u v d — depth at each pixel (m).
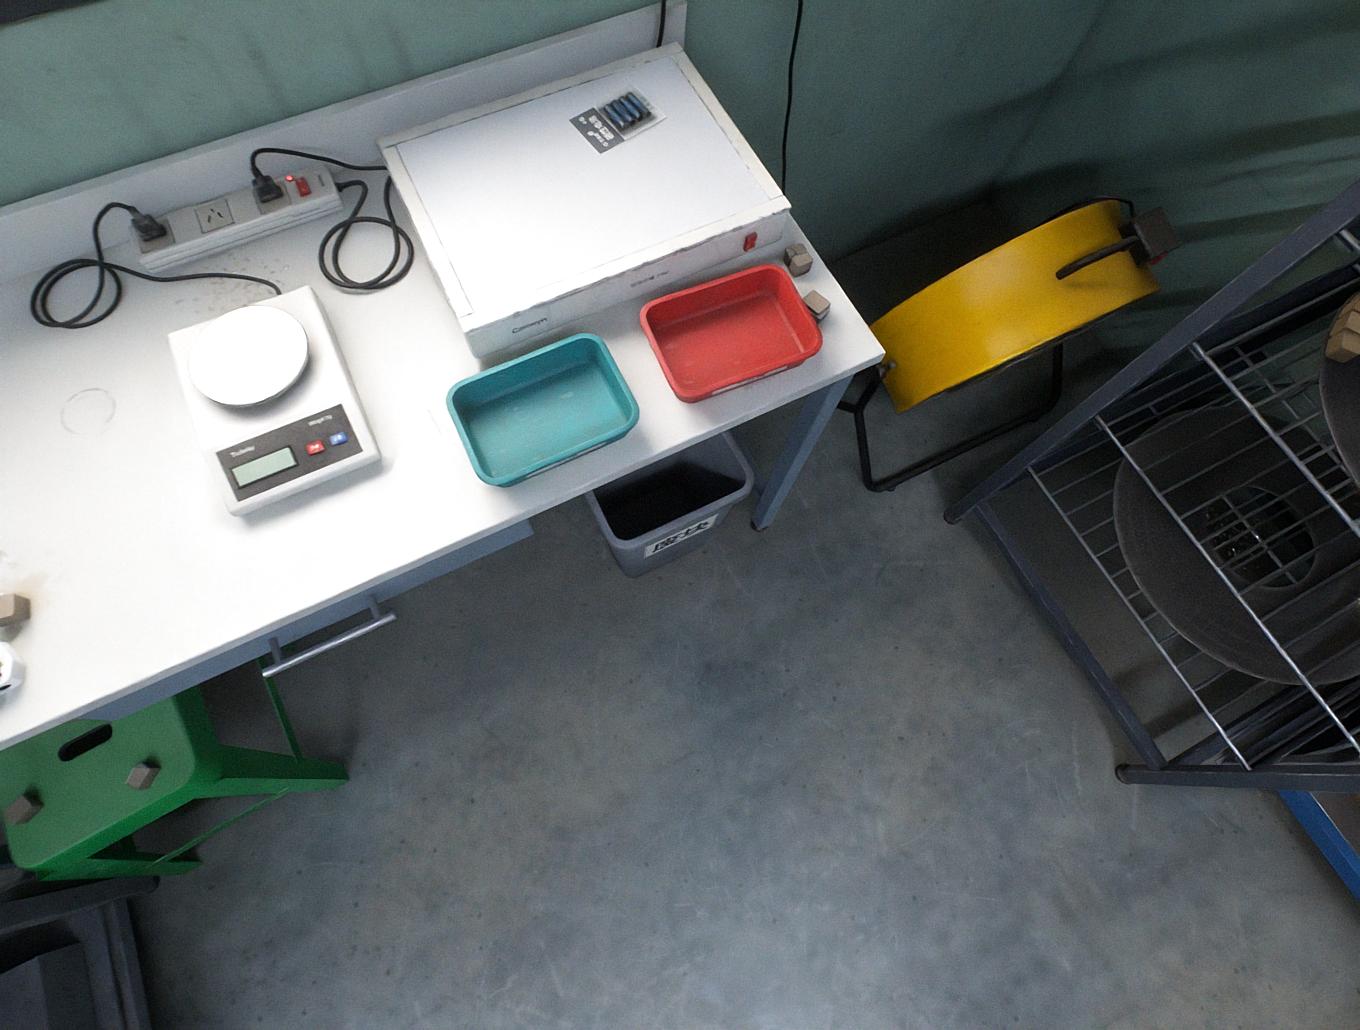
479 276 0.884
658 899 1.408
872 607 1.637
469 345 0.885
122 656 0.775
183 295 0.946
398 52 0.944
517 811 1.457
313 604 0.804
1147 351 1.040
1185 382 1.220
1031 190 1.923
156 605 0.797
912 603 1.644
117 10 0.768
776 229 0.969
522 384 0.911
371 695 1.530
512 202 0.927
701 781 1.490
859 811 1.479
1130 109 1.595
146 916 1.368
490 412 0.896
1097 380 1.878
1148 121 1.570
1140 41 1.517
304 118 0.947
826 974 1.372
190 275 0.951
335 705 1.520
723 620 1.615
